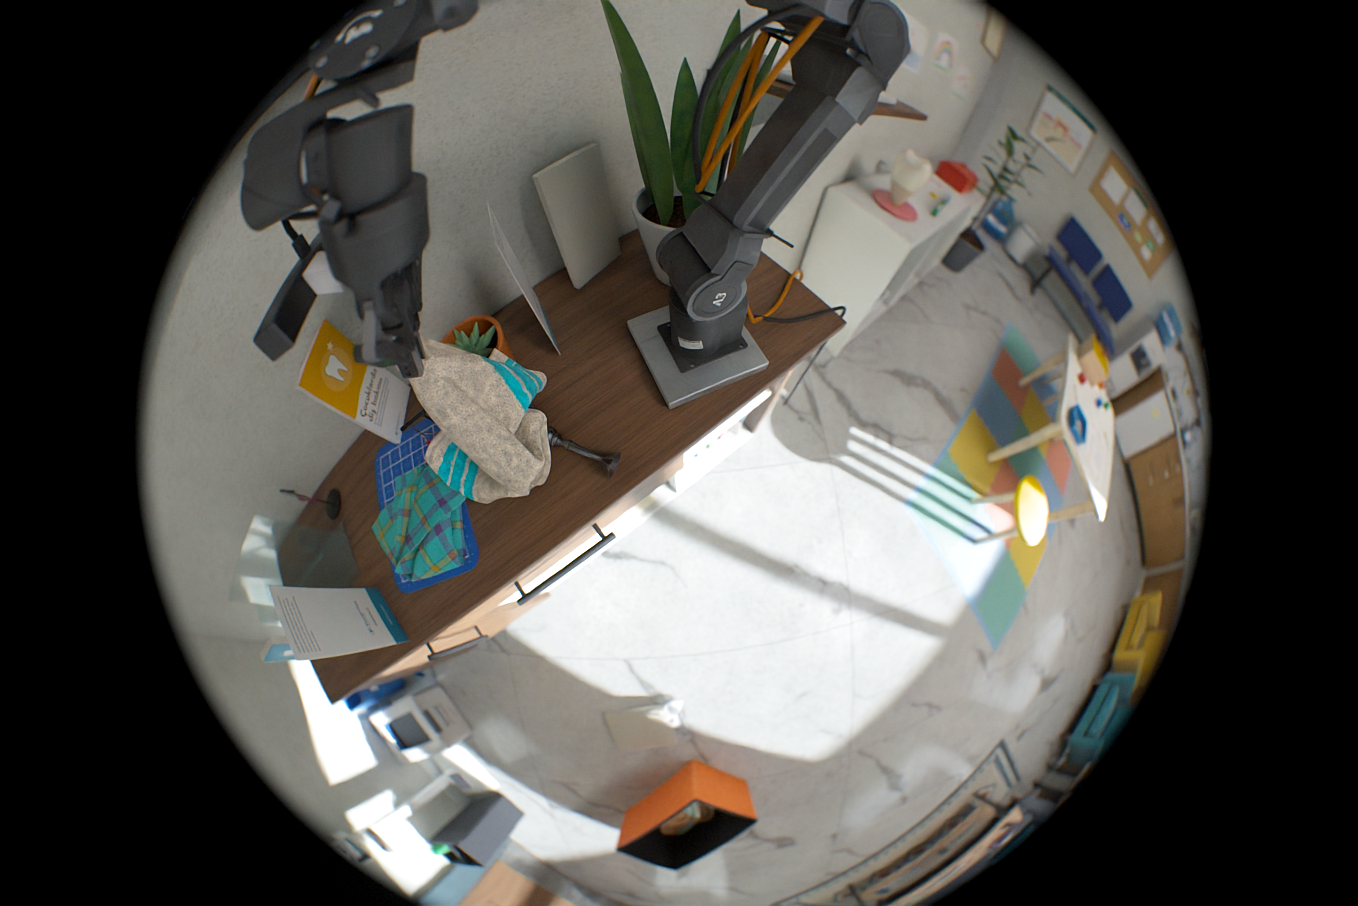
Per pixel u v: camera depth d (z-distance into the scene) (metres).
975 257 1.245
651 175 0.300
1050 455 1.053
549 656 0.929
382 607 0.319
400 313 0.171
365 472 0.399
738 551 1.033
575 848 0.578
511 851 0.467
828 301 1.082
